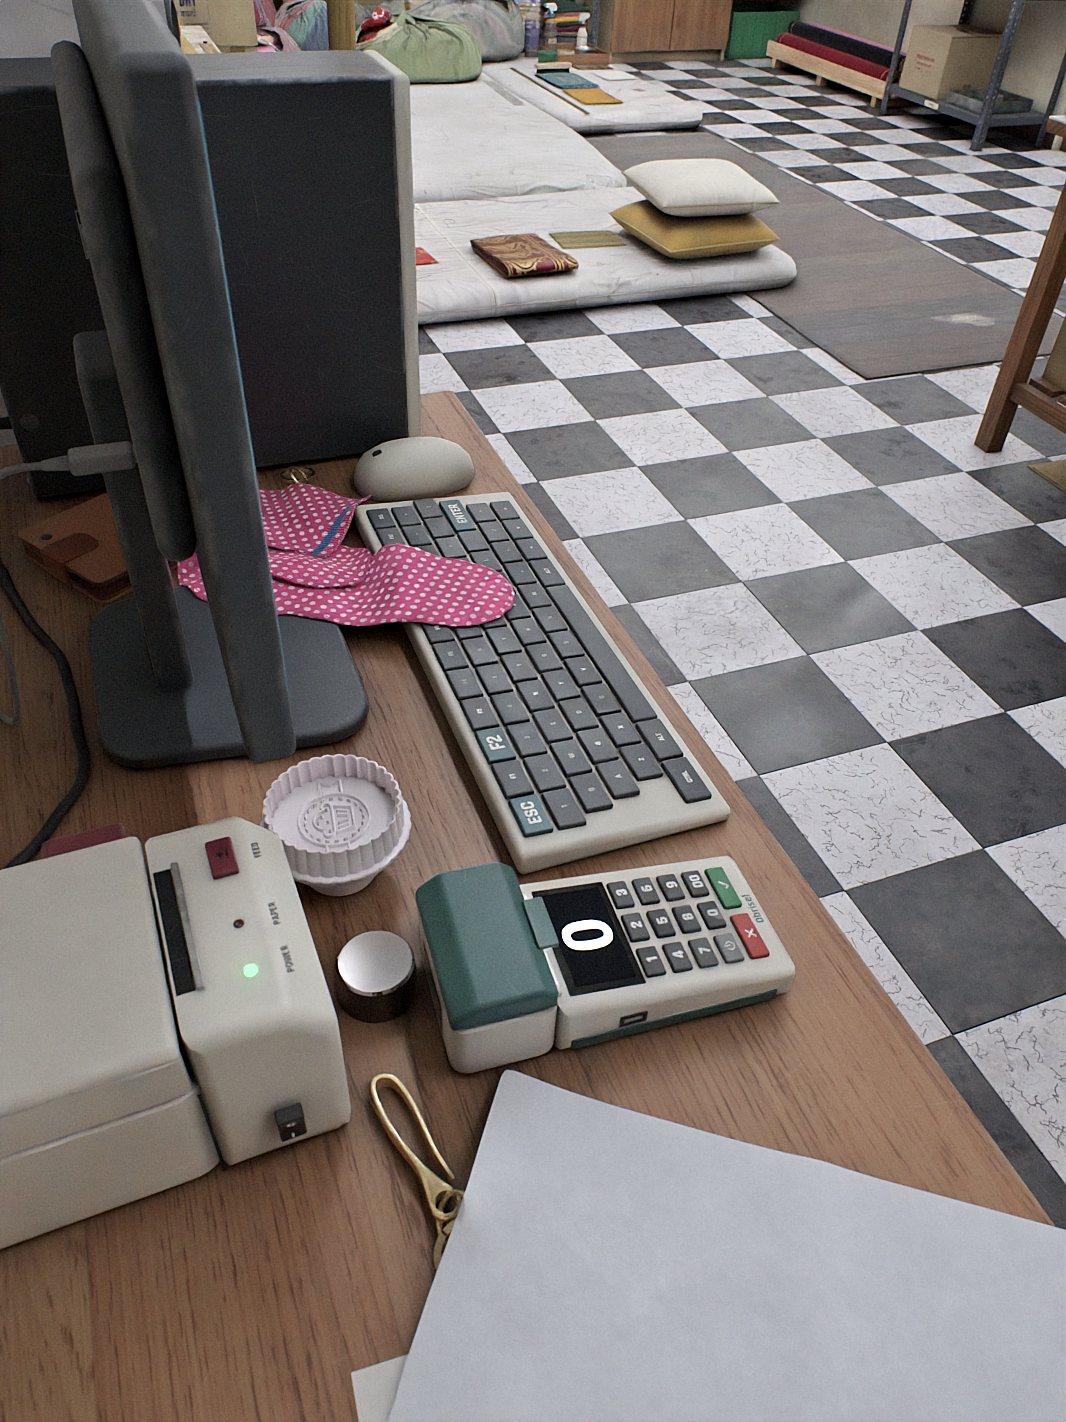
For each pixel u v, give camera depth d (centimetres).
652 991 48.1
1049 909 150.9
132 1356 38.9
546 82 520.8
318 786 55.6
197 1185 43.7
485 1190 42.4
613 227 350.8
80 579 74.8
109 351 53.2
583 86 512.7
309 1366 38.9
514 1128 45.1
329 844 52.6
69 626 71.7
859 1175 45.0
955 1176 45.2
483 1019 44.7
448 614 70.3
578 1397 38.4
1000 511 236.3
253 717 44.1
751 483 241.5
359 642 71.6
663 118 486.0
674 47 612.3
